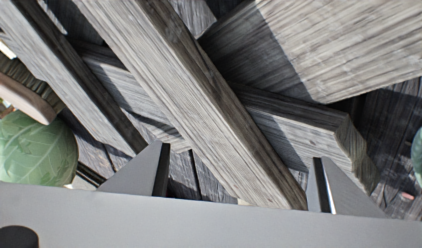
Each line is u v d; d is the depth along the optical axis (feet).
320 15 1.357
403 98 1.548
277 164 1.861
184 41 1.578
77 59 2.179
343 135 1.601
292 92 1.682
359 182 1.698
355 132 1.627
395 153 1.770
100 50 2.183
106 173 3.969
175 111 1.870
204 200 3.197
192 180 3.054
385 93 1.576
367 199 0.528
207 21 1.801
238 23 1.573
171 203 0.351
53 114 3.089
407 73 1.335
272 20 1.477
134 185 0.514
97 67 2.181
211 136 1.858
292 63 1.571
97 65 2.166
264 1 1.437
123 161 3.525
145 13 1.498
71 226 0.328
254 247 0.326
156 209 0.346
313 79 1.572
